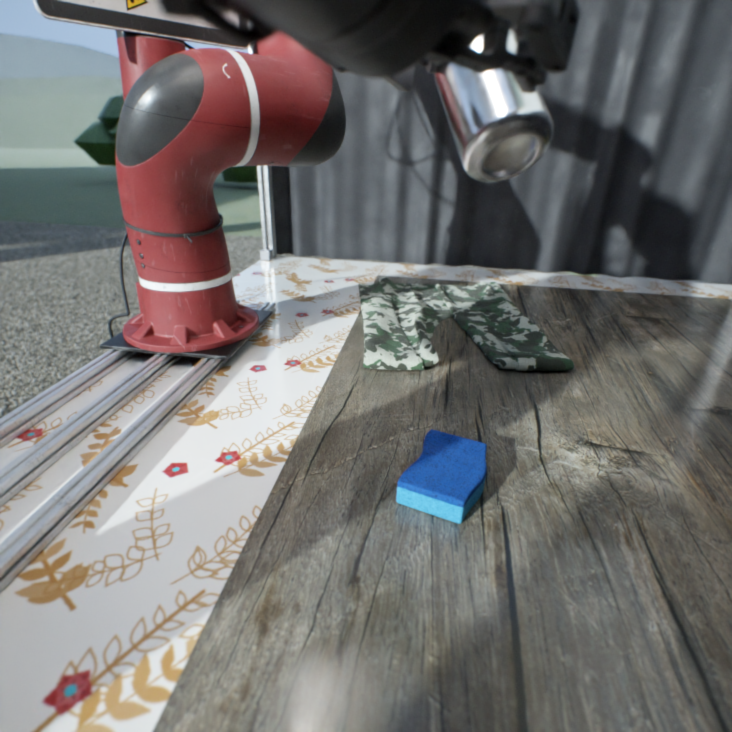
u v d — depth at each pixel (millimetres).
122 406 586
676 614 347
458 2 186
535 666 309
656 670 309
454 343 796
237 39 162
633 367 731
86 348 2800
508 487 468
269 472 480
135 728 271
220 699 286
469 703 288
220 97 538
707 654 320
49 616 332
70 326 3103
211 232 663
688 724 281
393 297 980
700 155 1094
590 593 361
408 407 602
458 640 324
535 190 1185
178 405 578
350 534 407
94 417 535
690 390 667
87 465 451
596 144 1129
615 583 370
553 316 935
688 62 1023
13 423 514
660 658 316
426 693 292
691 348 807
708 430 574
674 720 282
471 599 353
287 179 1270
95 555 381
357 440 533
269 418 571
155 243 632
